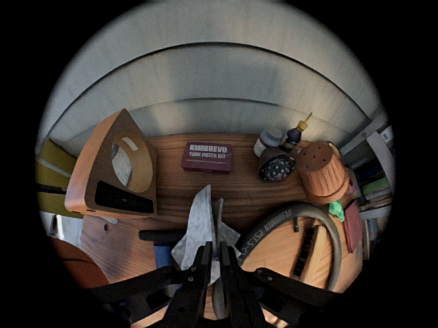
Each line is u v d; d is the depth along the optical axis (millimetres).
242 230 164
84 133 201
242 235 160
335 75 73
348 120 156
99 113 158
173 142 264
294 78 126
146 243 143
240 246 132
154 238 130
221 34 74
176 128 268
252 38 75
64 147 210
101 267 86
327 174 105
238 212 181
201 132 286
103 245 118
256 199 192
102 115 167
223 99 201
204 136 273
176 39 76
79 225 571
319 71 86
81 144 240
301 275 86
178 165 229
